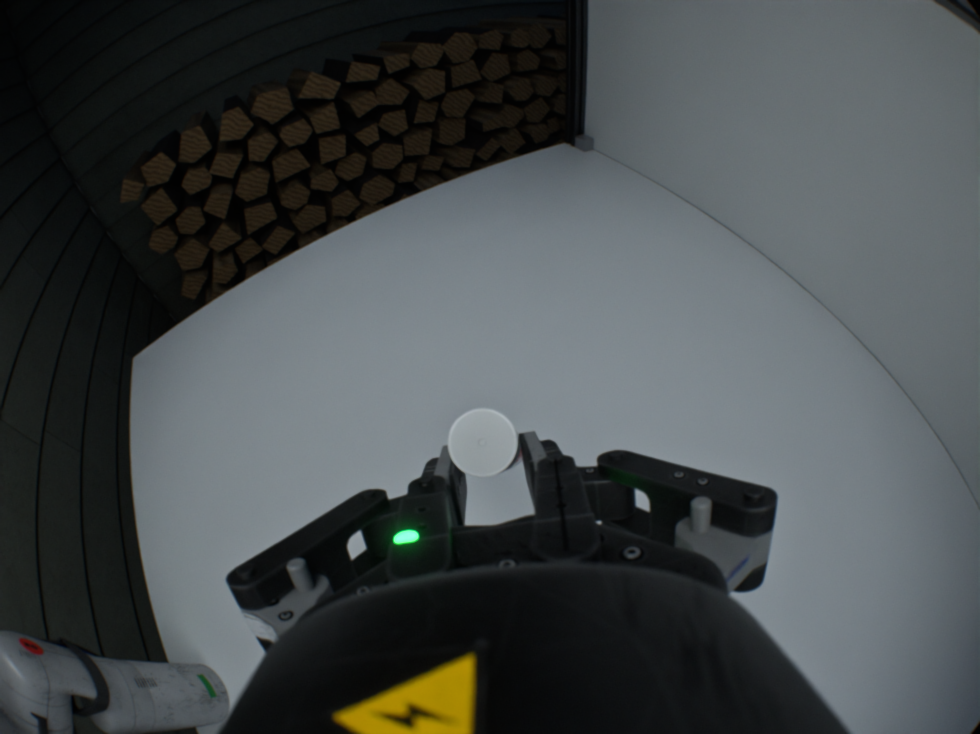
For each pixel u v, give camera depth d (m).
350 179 1.319
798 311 0.576
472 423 0.139
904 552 0.302
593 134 0.908
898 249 0.372
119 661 0.198
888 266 0.406
